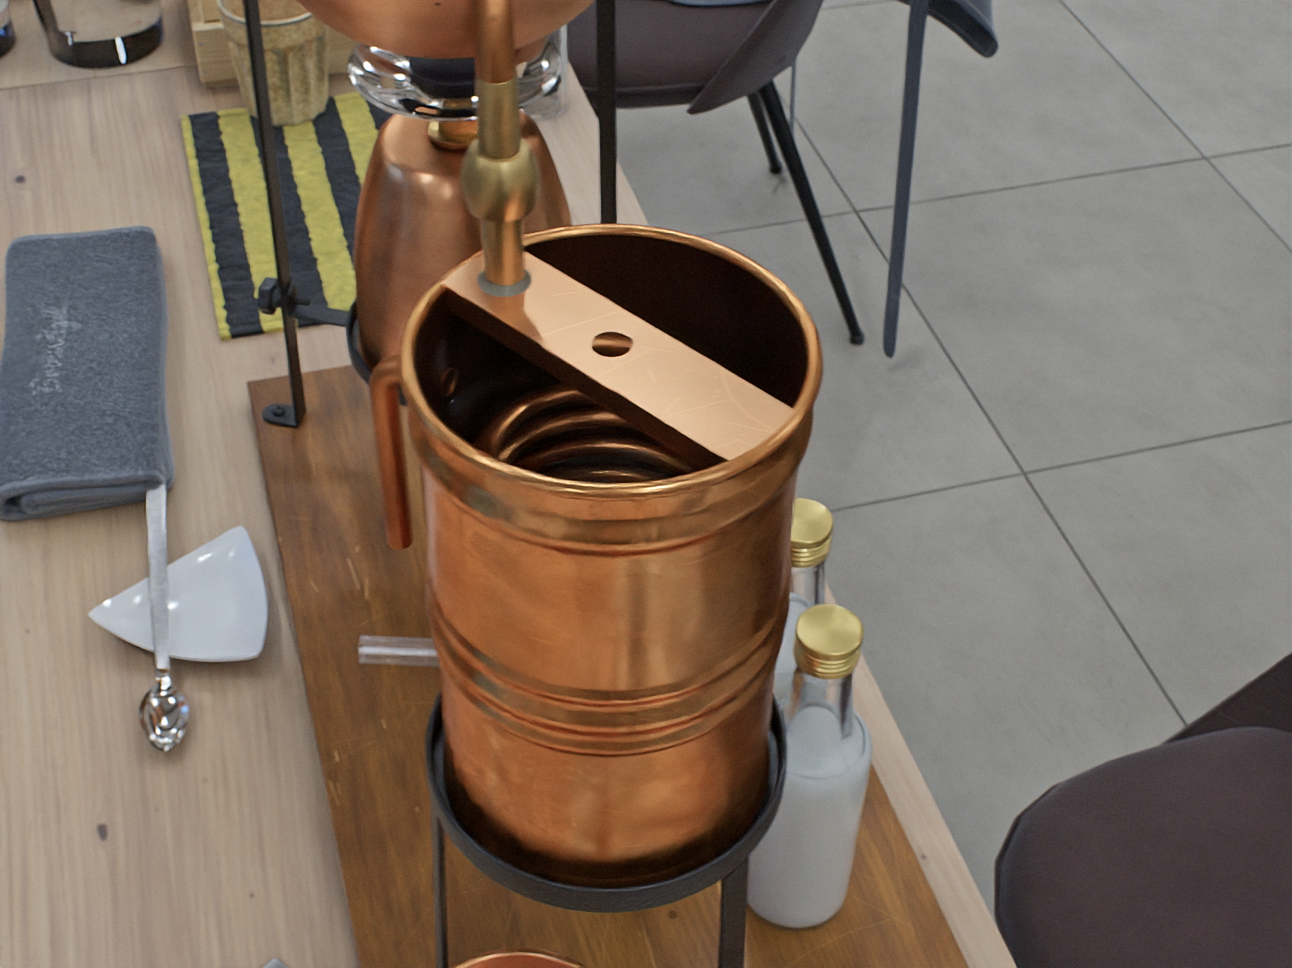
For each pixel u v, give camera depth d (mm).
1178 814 1292
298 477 1105
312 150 1400
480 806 650
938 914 886
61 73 1483
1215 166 2778
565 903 646
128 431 1110
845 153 2779
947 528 2177
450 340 589
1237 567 2140
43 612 1045
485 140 531
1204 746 1346
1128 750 1934
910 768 977
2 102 1448
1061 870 1259
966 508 2204
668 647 561
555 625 552
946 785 1894
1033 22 3095
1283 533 2185
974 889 921
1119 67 2991
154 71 1489
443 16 806
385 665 996
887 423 2316
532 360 558
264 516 1108
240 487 1126
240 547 1067
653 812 622
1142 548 2160
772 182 2716
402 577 1045
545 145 969
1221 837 1277
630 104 2090
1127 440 2303
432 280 956
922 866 931
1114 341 2452
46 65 1491
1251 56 3028
